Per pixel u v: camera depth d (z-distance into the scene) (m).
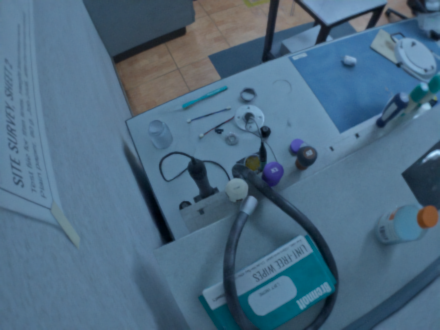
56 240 0.284
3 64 0.285
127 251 0.523
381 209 0.482
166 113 1.017
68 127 0.493
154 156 0.969
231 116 1.009
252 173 0.492
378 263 0.452
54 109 0.449
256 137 0.984
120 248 0.492
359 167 0.508
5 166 0.233
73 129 0.520
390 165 0.508
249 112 0.993
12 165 0.247
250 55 2.048
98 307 0.297
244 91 1.039
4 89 0.275
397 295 0.413
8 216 0.212
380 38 1.115
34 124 0.334
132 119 1.013
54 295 0.225
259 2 2.235
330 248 0.465
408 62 0.790
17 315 0.160
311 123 0.997
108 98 1.138
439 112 0.544
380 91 1.037
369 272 0.448
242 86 1.046
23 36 0.374
